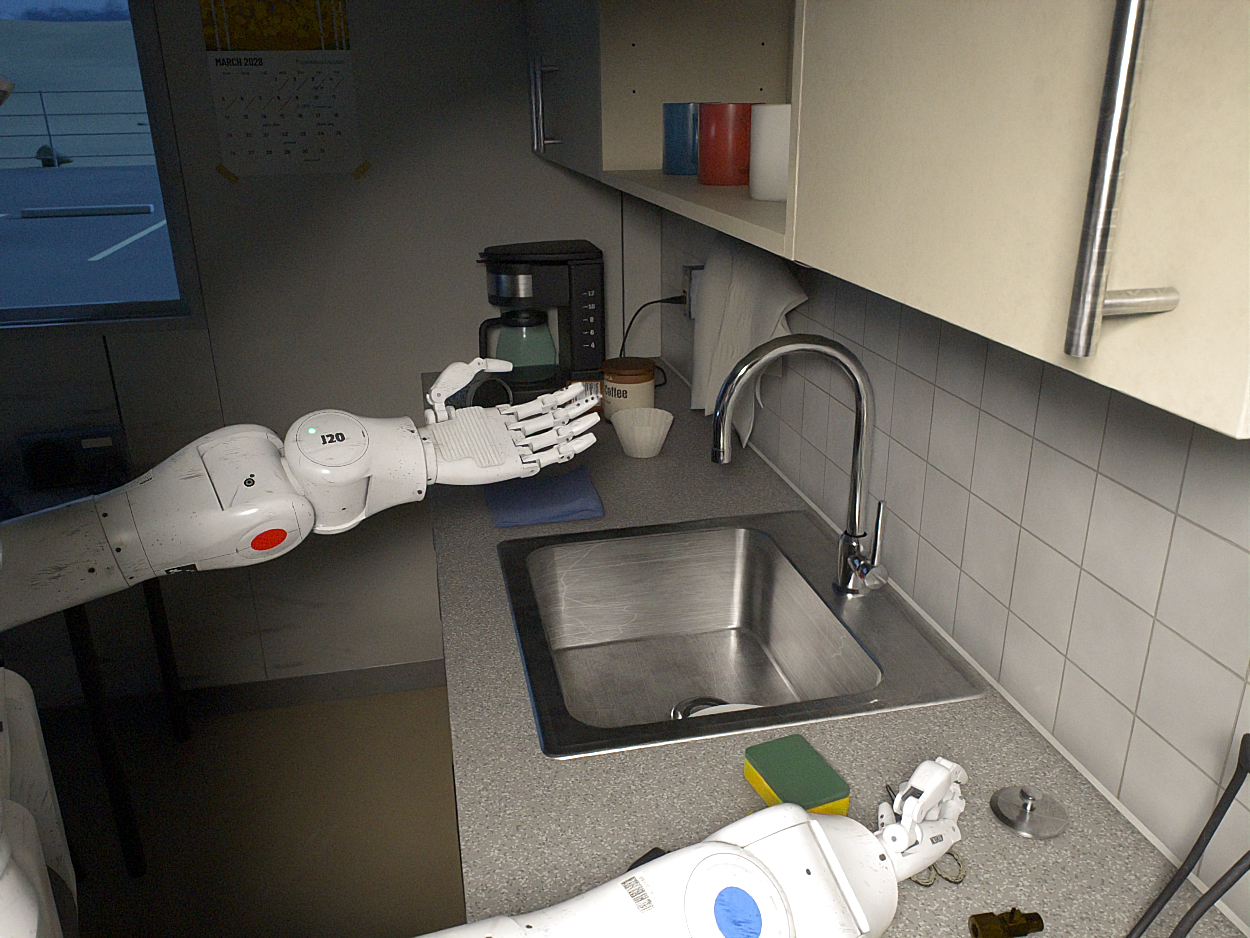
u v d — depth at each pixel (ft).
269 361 7.662
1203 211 1.214
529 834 2.943
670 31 4.708
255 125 7.063
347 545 8.324
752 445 6.124
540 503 5.226
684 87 4.812
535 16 6.658
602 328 6.979
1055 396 3.145
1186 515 2.642
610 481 5.622
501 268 6.811
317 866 6.891
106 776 6.496
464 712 3.533
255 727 8.432
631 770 3.215
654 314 8.182
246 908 6.543
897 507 4.288
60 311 7.380
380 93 7.166
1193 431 2.591
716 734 3.377
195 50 6.827
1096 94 1.381
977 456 3.625
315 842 7.115
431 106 7.269
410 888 6.686
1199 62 1.199
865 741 3.338
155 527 2.502
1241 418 1.186
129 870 6.779
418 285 7.699
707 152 3.963
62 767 7.966
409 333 7.814
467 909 2.675
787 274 4.933
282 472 2.696
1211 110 1.188
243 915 6.487
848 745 3.319
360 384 7.873
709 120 3.914
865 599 4.254
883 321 4.262
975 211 1.701
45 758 2.124
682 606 5.057
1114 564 2.941
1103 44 1.359
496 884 2.759
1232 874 1.918
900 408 4.180
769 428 5.804
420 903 6.560
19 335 7.197
